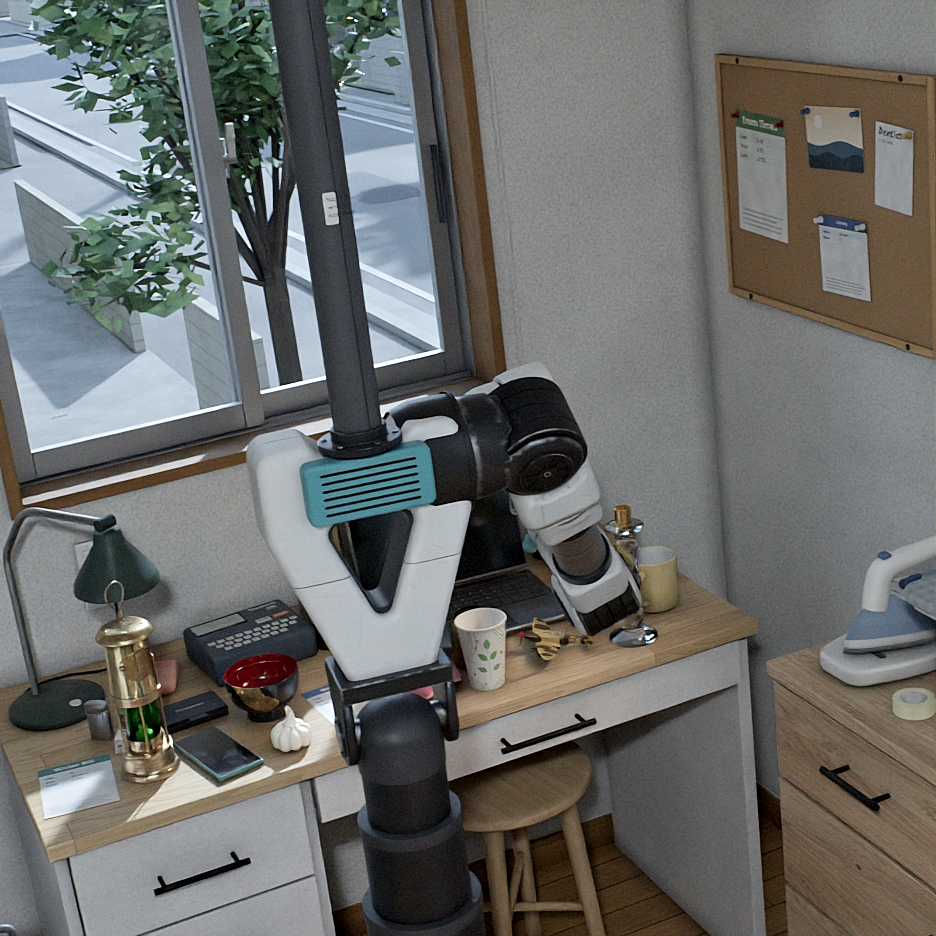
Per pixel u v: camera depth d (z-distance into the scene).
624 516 2.644
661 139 3.073
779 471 3.110
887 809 2.233
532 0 2.896
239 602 2.957
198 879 2.393
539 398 1.874
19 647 2.809
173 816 2.383
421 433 1.811
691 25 3.022
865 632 2.337
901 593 2.351
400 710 1.907
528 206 2.994
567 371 3.116
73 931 2.390
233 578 2.941
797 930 2.544
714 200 3.092
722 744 2.887
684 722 3.001
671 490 3.284
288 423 2.994
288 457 1.777
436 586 1.866
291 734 2.483
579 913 3.224
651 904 3.226
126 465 2.872
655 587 2.781
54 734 2.627
